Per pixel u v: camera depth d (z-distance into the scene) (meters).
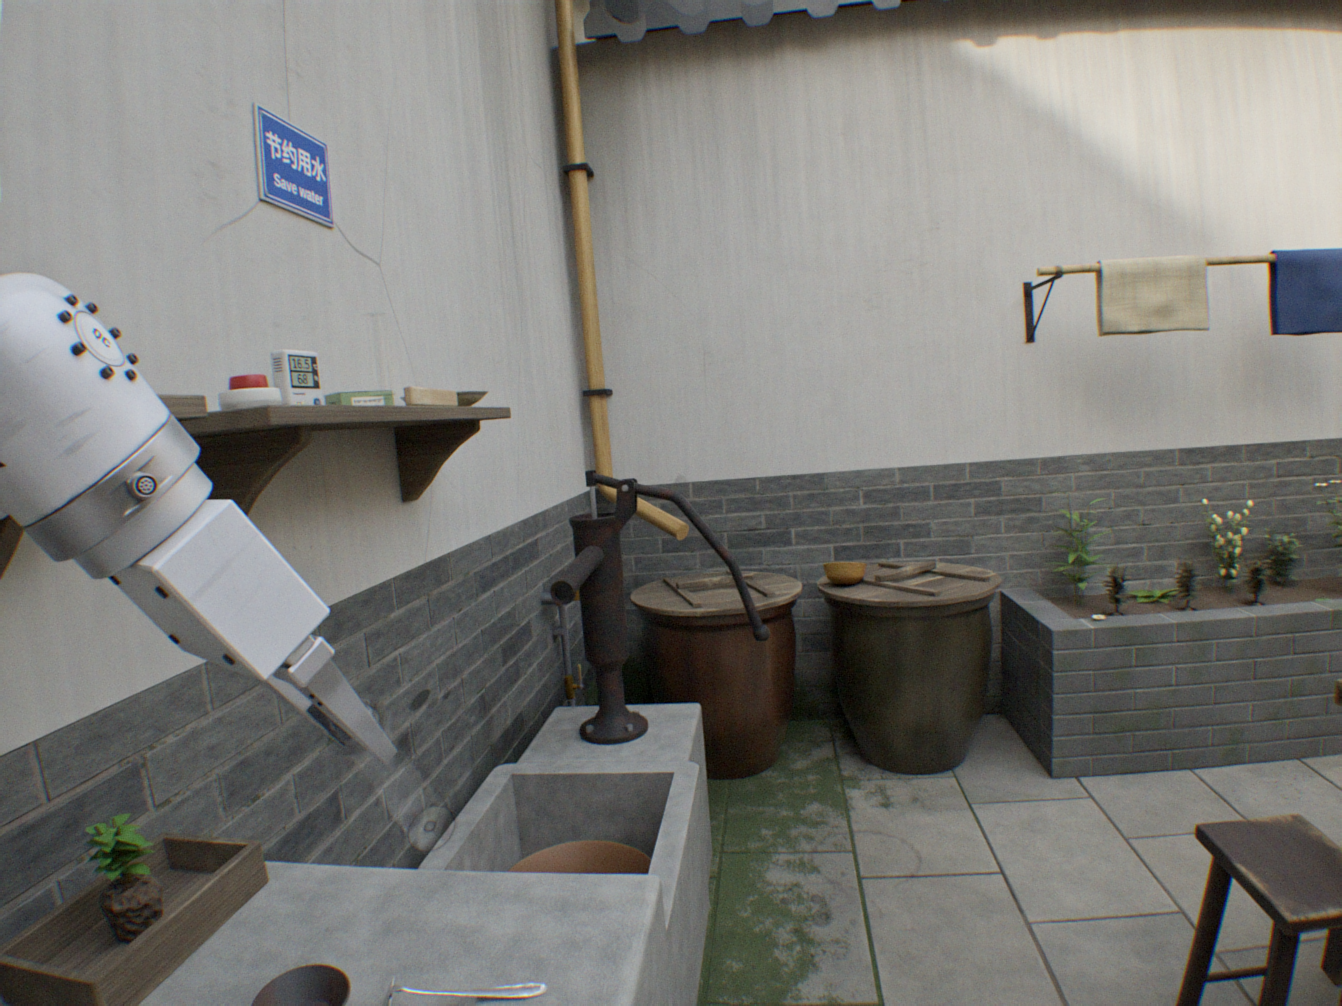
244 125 1.033
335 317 1.261
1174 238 2.594
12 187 0.668
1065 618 2.390
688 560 2.978
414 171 1.589
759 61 2.723
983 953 1.607
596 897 0.677
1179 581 2.474
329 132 1.260
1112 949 1.554
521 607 2.093
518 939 0.624
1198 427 2.658
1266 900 1.050
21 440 0.272
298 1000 0.544
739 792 2.465
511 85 2.289
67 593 0.722
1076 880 1.817
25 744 0.660
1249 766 2.232
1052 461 2.748
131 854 0.618
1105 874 1.822
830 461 2.858
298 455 1.138
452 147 1.803
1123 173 2.593
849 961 1.637
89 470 0.287
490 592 1.878
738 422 2.888
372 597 1.325
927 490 2.822
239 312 1.017
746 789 2.481
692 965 1.368
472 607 1.757
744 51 2.726
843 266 2.770
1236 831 1.234
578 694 2.609
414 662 1.461
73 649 0.723
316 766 1.124
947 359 2.758
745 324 2.842
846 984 1.566
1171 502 2.703
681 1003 1.216
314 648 0.350
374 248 1.404
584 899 0.675
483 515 1.860
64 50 0.721
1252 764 2.240
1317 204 2.500
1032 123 2.618
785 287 2.807
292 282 1.144
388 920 0.659
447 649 1.611
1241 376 2.614
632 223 2.856
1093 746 2.307
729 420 2.892
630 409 2.939
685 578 2.872
